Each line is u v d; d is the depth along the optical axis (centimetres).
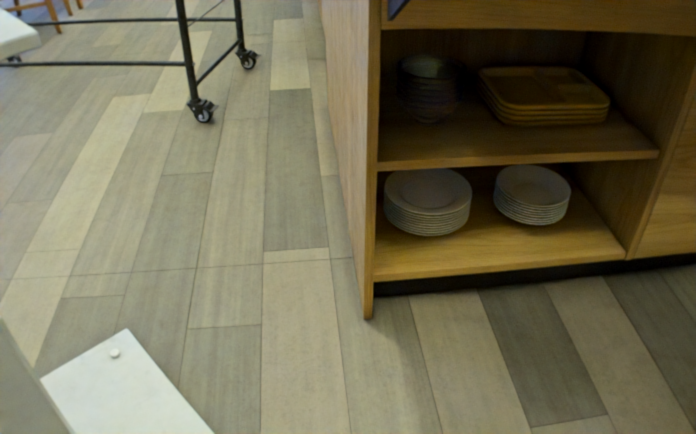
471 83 112.1
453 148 89.8
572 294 111.7
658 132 90.9
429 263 102.6
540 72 104.6
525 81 104.4
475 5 70.2
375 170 85.3
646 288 112.5
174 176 148.9
